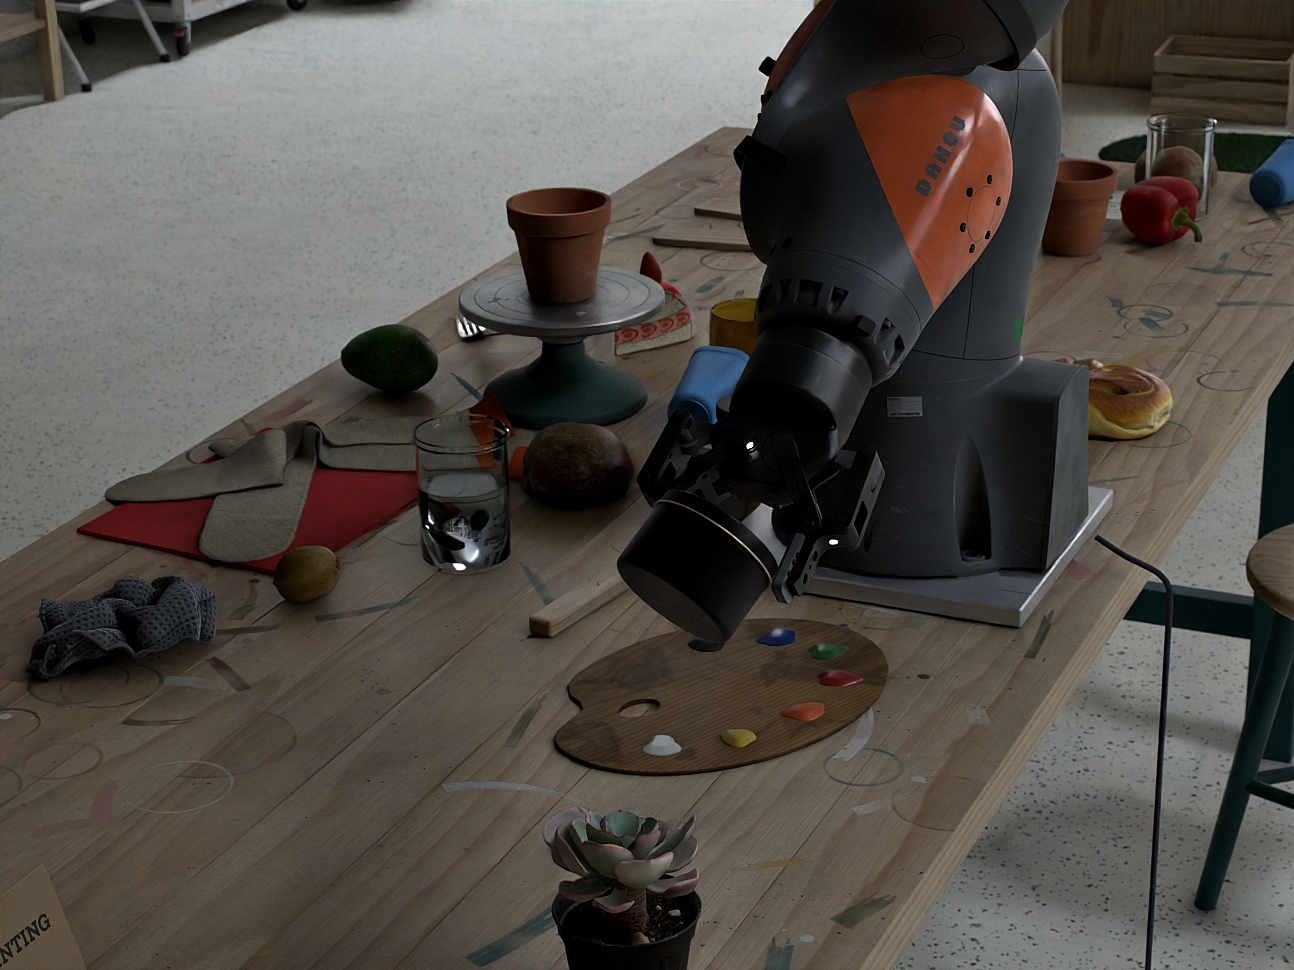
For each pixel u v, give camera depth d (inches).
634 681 79.78
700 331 110.90
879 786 73.70
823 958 65.50
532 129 265.01
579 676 80.16
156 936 67.03
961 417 84.55
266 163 254.59
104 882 69.58
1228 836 122.63
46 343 205.30
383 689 79.94
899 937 67.73
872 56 67.78
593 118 268.76
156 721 78.23
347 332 206.46
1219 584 159.02
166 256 226.42
